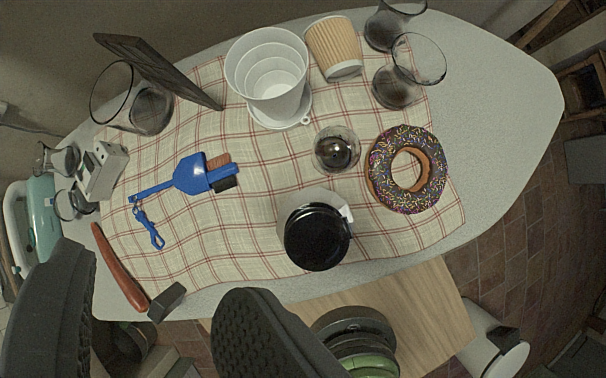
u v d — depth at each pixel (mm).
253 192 277
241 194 277
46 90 215
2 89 114
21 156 297
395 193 244
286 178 276
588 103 793
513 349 550
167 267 280
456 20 269
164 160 279
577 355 826
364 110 273
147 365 927
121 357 979
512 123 269
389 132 243
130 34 245
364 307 399
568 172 1088
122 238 281
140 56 131
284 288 279
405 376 405
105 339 979
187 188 264
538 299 1125
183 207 280
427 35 271
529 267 1128
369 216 275
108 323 1083
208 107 269
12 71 113
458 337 401
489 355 624
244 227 278
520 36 1107
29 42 107
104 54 249
